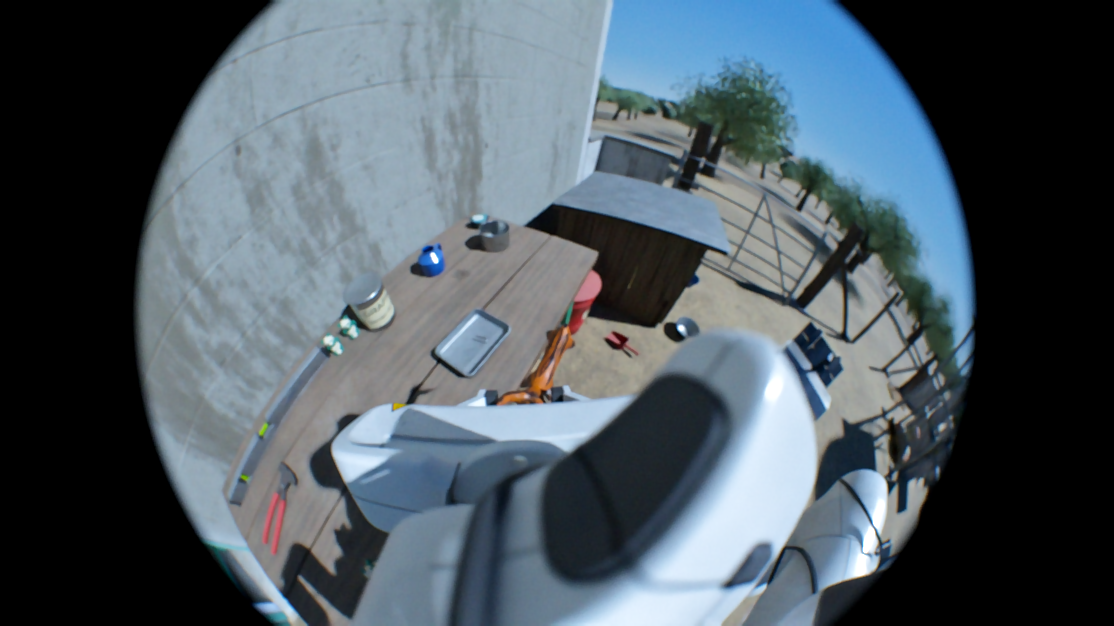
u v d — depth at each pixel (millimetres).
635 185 1712
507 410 133
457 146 753
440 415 123
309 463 300
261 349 332
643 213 1304
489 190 1076
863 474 76
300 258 402
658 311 1632
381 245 660
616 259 1505
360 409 421
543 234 926
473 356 554
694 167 2028
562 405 139
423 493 68
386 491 66
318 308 504
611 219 1280
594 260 865
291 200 317
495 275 745
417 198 715
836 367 909
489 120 817
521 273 763
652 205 1428
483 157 917
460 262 770
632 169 2423
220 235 158
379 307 519
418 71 421
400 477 67
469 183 925
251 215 226
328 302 535
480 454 79
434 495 68
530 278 753
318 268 468
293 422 342
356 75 278
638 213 1306
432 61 431
